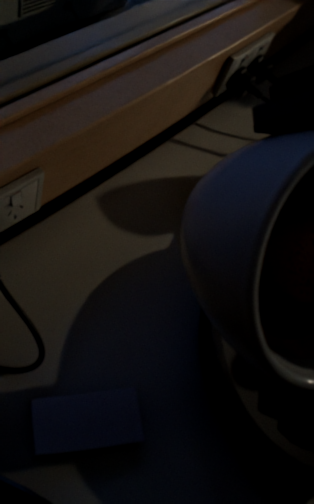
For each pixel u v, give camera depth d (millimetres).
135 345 366
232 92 698
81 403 310
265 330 89
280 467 267
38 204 419
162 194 496
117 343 367
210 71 515
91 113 412
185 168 526
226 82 556
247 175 92
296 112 95
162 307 395
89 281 413
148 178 512
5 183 368
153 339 371
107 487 272
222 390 306
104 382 340
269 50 639
